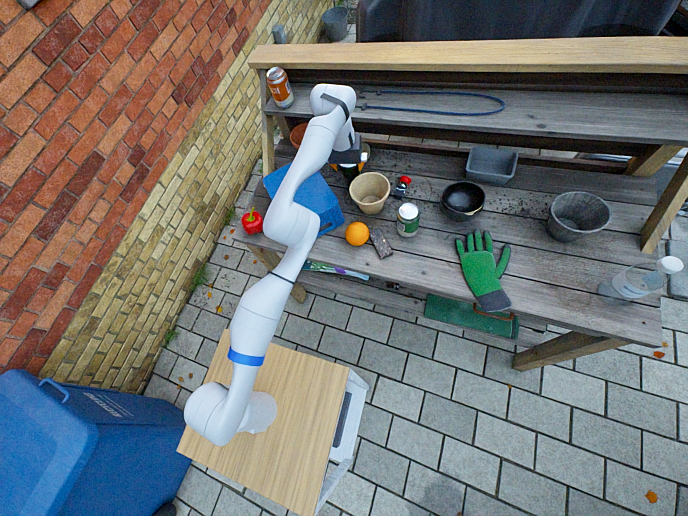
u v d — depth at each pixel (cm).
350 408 154.5
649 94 78.9
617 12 137.5
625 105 79.2
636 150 92.9
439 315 149.8
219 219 236.1
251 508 159.2
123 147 154.6
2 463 102.4
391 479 150.2
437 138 114.8
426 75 95.1
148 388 200.8
